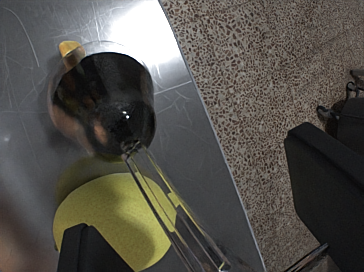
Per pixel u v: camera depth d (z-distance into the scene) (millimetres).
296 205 70
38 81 174
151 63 208
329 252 55
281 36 1352
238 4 1211
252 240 287
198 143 237
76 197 156
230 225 268
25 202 180
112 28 191
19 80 168
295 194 68
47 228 190
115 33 193
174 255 245
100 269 52
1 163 169
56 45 176
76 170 196
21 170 177
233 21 1212
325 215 52
